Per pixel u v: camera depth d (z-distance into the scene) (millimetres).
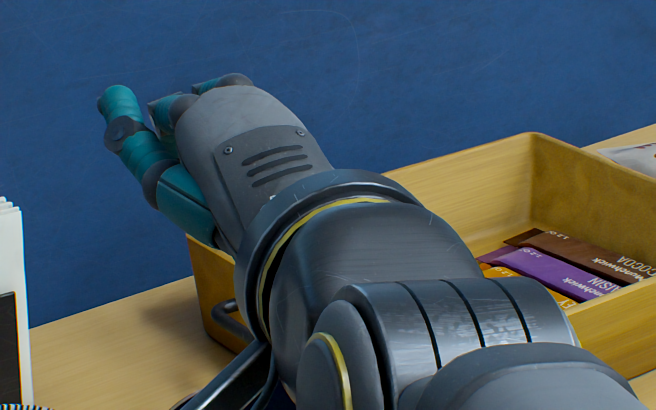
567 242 1154
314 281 472
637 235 1141
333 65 1294
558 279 1100
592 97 1513
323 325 445
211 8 1199
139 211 1215
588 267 1122
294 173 549
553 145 1190
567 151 1181
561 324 436
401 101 1355
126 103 614
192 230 570
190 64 1203
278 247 504
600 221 1165
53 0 1112
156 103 623
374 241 484
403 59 1341
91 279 1206
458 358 398
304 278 475
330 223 487
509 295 442
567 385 380
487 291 442
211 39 1208
